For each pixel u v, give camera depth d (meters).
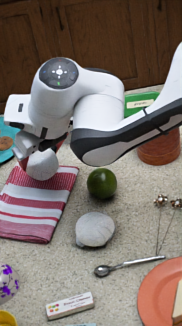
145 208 1.306
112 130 1.020
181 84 0.956
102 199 1.347
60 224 1.312
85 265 1.218
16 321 1.099
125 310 1.125
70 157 1.471
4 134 1.575
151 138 1.022
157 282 1.145
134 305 1.130
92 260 1.224
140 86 2.978
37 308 1.160
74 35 2.751
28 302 1.174
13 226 1.313
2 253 1.277
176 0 2.678
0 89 2.910
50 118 1.096
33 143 1.185
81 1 2.634
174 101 0.961
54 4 2.630
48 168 1.313
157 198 1.322
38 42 2.751
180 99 0.957
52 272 1.218
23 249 1.276
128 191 1.353
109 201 1.339
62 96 1.032
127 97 1.542
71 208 1.342
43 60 2.820
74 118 1.077
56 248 1.263
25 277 1.220
